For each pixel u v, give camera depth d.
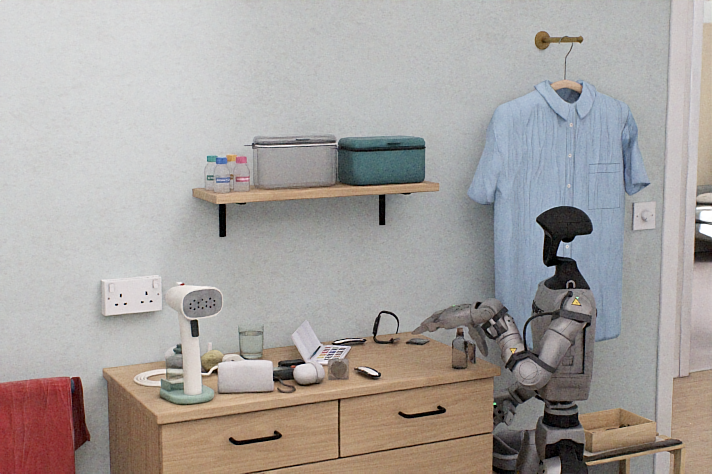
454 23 3.354
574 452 2.992
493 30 3.416
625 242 3.739
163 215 3.040
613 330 3.545
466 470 3.028
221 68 3.059
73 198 2.929
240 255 3.151
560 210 2.968
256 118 3.120
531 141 3.359
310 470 2.822
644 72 3.685
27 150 2.863
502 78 3.451
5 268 2.876
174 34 2.990
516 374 2.838
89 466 3.038
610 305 3.532
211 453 2.700
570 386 2.980
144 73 2.969
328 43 3.186
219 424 2.699
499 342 2.887
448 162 3.405
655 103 3.721
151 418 2.651
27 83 2.843
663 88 3.727
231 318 3.163
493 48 3.424
